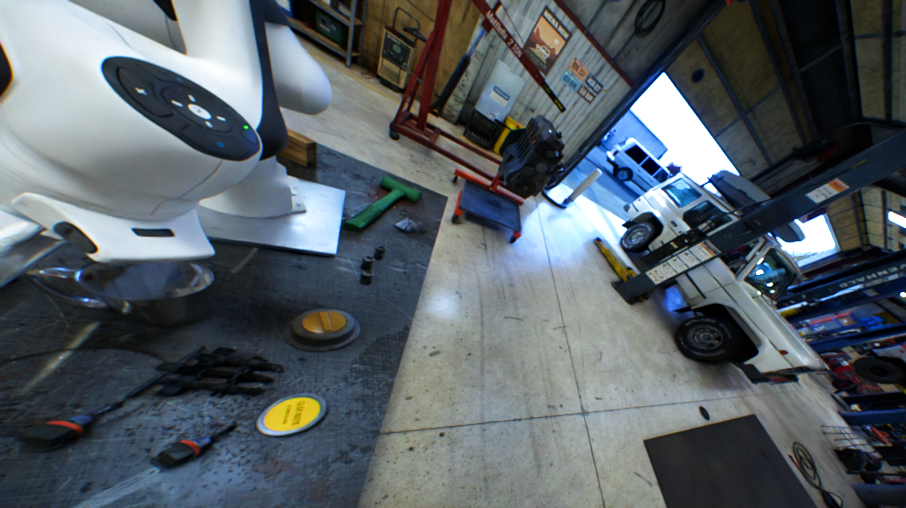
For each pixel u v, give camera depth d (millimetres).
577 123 4227
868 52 3450
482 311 1748
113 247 204
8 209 201
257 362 363
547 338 1954
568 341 2077
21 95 148
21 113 150
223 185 213
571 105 3975
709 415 2625
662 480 1694
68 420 258
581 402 1733
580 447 1501
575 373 1882
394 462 983
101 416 283
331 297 504
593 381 1939
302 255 524
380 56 3019
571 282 2764
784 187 6034
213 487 295
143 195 196
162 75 164
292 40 327
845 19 3248
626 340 2638
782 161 5337
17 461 244
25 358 279
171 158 174
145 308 303
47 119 150
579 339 2181
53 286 293
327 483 346
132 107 152
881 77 3628
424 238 765
